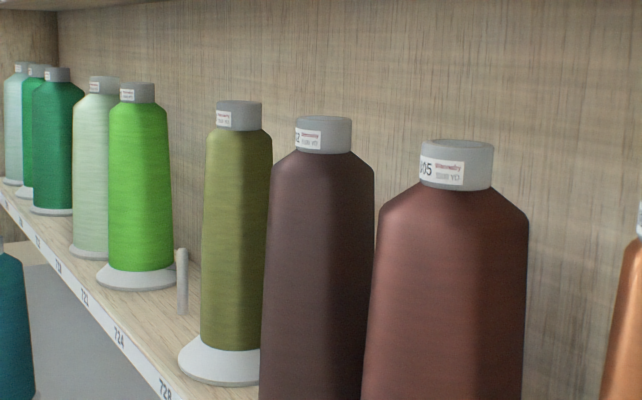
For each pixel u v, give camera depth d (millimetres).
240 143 371
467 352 231
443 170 236
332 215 300
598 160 258
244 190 376
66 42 903
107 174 584
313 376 312
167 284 533
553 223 277
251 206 379
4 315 581
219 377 384
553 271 279
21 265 597
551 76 272
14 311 587
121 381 667
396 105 353
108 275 534
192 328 461
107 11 744
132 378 674
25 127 800
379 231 247
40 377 670
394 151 358
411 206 237
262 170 380
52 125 720
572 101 265
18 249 1467
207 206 385
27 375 606
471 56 307
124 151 514
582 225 266
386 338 243
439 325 231
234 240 380
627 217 250
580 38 260
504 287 232
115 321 471
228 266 383
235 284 385
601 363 264
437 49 324
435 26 324
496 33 294
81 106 579
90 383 661
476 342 231
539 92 278
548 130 276
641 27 239
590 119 259
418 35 335
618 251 254
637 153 244
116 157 517
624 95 247
